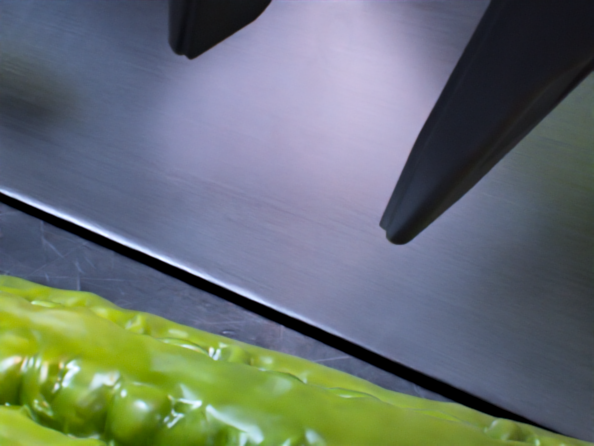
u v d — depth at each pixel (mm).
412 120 352
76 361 197
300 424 187
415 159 114
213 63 394
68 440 188
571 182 325
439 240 352
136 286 400
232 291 404
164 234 419
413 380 390
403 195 117
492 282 343
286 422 187
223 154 397
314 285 382
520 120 116
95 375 194
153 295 394
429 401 204
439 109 109
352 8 359
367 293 370
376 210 364
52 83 442
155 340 203
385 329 368
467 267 348
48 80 443
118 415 190
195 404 190
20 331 202
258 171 389
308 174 377
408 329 363
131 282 402
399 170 357
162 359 199
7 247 418
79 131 437
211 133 399
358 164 365
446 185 113
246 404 190
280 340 374
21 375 196
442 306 355
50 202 452
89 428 192
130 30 414
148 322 213
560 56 97
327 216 375
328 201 374
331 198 373
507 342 343
